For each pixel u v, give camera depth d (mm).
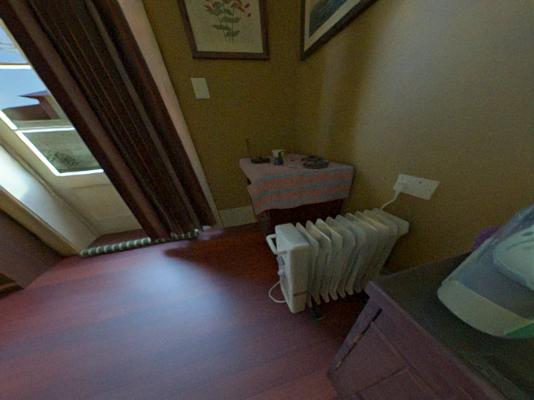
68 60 672
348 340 337
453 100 406
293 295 602
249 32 853
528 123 319
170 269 1088
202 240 1367
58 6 594
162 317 800
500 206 380
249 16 822
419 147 501
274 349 655
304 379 571
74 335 750
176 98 926
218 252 1215
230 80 953
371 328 251
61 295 954
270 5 828
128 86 790
